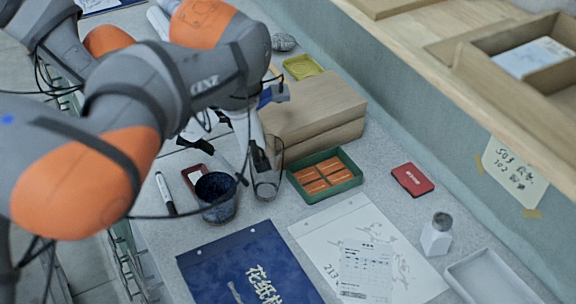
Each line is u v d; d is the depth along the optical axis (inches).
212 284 42.29
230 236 45.45
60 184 22.84
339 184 49.30
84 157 23.67
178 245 45.75
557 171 26.29
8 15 38.44
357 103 52.29
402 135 54.79
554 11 32.64
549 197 40.84
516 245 45.66
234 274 42.98
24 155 22.91
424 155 52.69
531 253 44.44
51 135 23.58
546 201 41.22
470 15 36.28
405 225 47.95
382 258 45.36
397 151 54.50
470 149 46.69
